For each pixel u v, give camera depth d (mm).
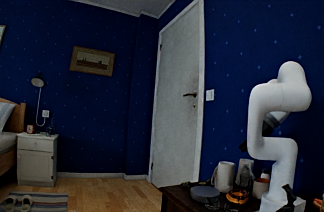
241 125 1030
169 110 1911
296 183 651
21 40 1746
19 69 1732
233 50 1149
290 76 389
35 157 1458
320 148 581
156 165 2038
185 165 1517
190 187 732
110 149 2202
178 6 1979
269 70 880
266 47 902
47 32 1906
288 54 771
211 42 1377
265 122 607
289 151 440
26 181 1415
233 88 1126
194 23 1634
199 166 1330
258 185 613
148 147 2310
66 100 1992
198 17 1579
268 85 406
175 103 1812
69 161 1948
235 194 629
